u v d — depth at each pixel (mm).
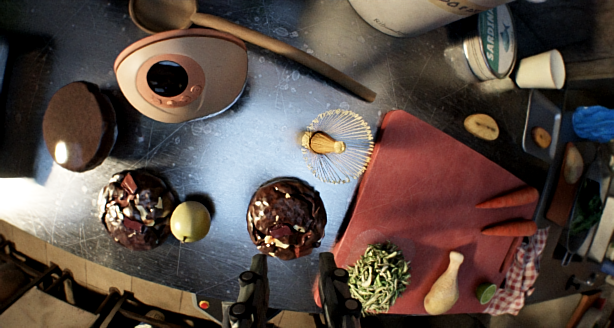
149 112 152
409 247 309
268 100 254
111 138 197
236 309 132
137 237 216
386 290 256
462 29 283
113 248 246
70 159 182
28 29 176
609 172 511
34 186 212
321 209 257
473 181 314
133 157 236
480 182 318
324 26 251
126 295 1104
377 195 284
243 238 275
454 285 298
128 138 231
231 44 149
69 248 233
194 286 274
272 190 247
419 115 292
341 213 293
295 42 248
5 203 202
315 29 250
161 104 143
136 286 1139
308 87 260
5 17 161
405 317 1557
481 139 321
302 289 303
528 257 390
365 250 295
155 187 223
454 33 283
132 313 1010
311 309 312
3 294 644
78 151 183
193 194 256
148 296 1162
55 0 179
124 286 1125
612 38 195
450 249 328
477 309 382
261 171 266
